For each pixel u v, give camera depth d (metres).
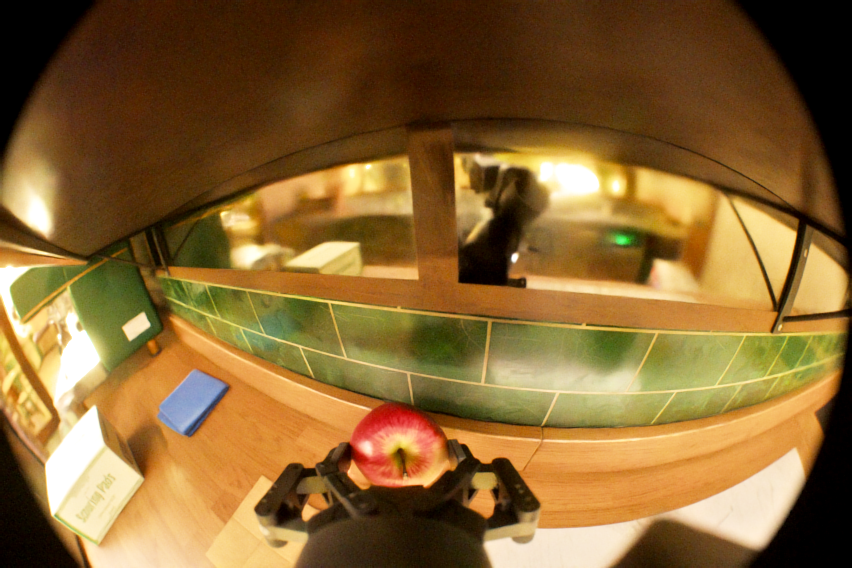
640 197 0.104
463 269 0.169
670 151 0.081
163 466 0.198
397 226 0.170
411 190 0.154
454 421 0.244
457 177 0.142
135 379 0.365
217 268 0.284
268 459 0.270
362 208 0.172
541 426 0.223
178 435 0.266
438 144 0.134
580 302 0.149
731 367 0.104
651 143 0.085
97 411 0.148
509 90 0.067
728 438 0.108
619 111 0.061
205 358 0.477
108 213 0.071
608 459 0.191
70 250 0.067
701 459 0.133
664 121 0.051
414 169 0.147
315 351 0.280
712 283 0.097
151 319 0.437
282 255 0.222
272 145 0.116
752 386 0.088
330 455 0.147
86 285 0.226
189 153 0.068
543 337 0.174
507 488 0.095
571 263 0.141
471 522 0.074
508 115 0.106
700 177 0.076
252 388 0.401
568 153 0.112
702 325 0.111
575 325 0.160
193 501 0.169
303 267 0.219
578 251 0.136
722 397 0.118
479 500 0.219
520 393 0.207
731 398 0.110
